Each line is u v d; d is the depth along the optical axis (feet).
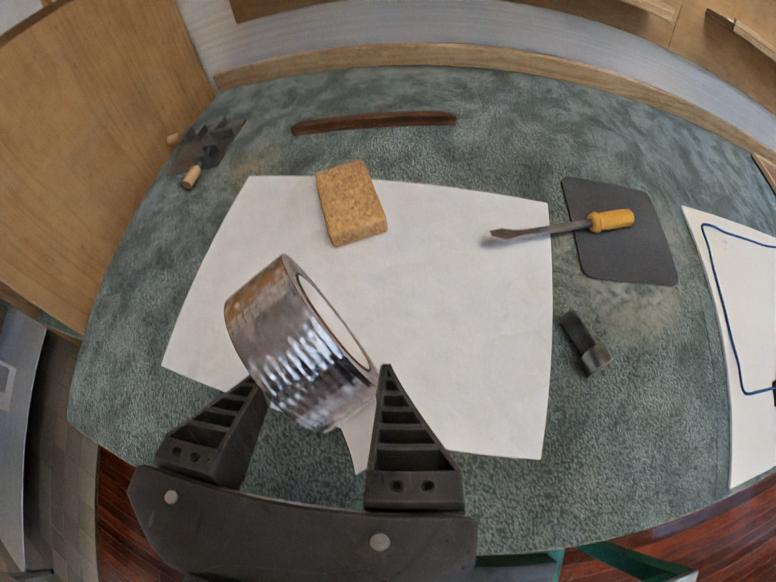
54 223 0.967
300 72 1.955
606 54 1.539
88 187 1.168
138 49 1.171
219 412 0.402
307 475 0.868
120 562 2.498
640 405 0.853
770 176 1.258
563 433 0.858
